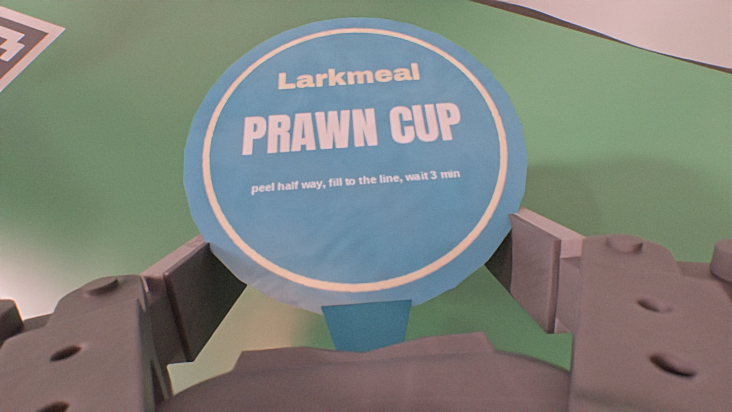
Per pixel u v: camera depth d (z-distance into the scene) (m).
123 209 0.198
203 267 0.076
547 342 0.166
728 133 0.211
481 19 0.254
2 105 0.231
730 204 0.192
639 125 0.214
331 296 0.075
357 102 0.095
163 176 0.206
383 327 0.070
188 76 0.238
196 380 0.162
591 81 0.229
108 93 0.233
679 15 0.213
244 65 0.102
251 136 0.092
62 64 0.244
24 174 0.209
